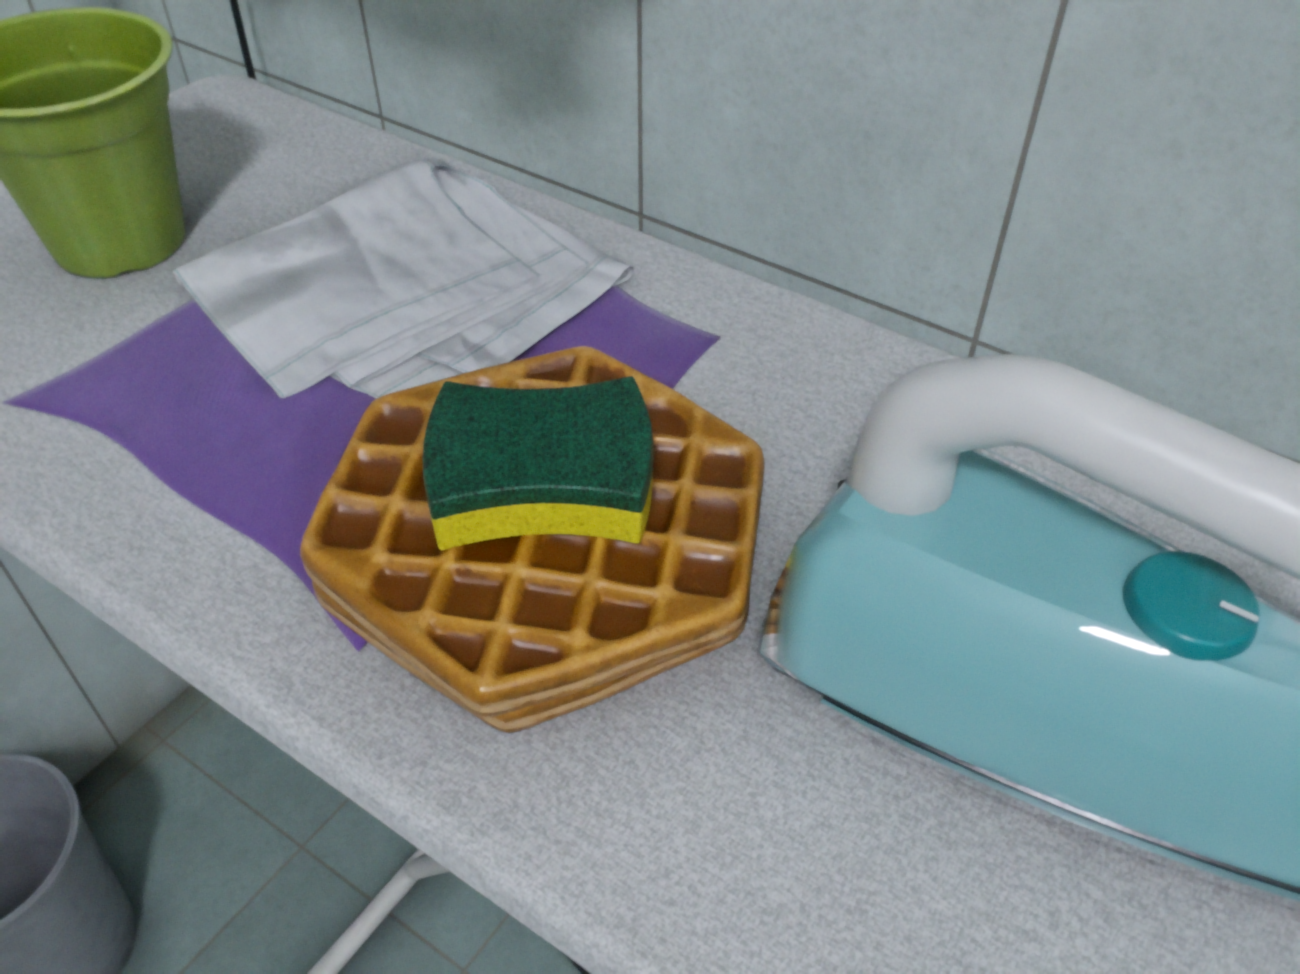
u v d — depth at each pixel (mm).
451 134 843
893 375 564
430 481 418
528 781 403
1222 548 485
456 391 454
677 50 679
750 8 633
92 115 537
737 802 398
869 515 393
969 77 584
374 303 586
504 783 402
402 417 487
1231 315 579
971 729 387
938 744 400
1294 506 311
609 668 401
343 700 426
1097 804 380
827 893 375
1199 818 365
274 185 684
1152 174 559
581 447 432
